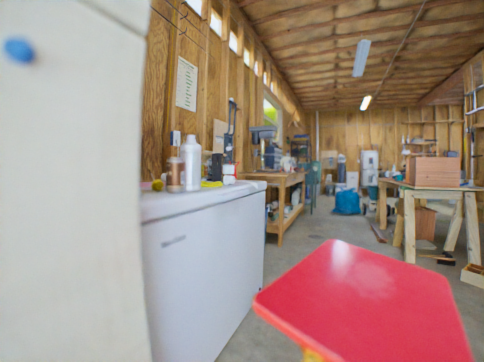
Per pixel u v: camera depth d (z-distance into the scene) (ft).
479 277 3.943
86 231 0.878
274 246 7.533
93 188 0.915
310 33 9.457
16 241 0.630
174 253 1.907
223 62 7.184
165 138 4.854
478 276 3.963
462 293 3.803
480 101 9.495
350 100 19.282
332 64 12.465
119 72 1.013
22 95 0.641
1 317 0.569
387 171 19.267
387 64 11.664
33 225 0.683
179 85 5.330
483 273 4.049
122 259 1.050
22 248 0.646
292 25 8.915
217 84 7.087
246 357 2.745
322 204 16.288
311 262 1.818
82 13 0.804
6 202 0.608
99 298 0.913
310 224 10.478
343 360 0.840
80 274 0.839
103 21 0.899
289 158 8.987
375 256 1.984
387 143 19.677
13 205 0.626
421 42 9.097
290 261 6.216
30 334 0.640
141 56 1.133
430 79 12.817
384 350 0.888
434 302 1.250
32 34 0.647
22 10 0.609
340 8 7.546
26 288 0.646
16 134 0.632
